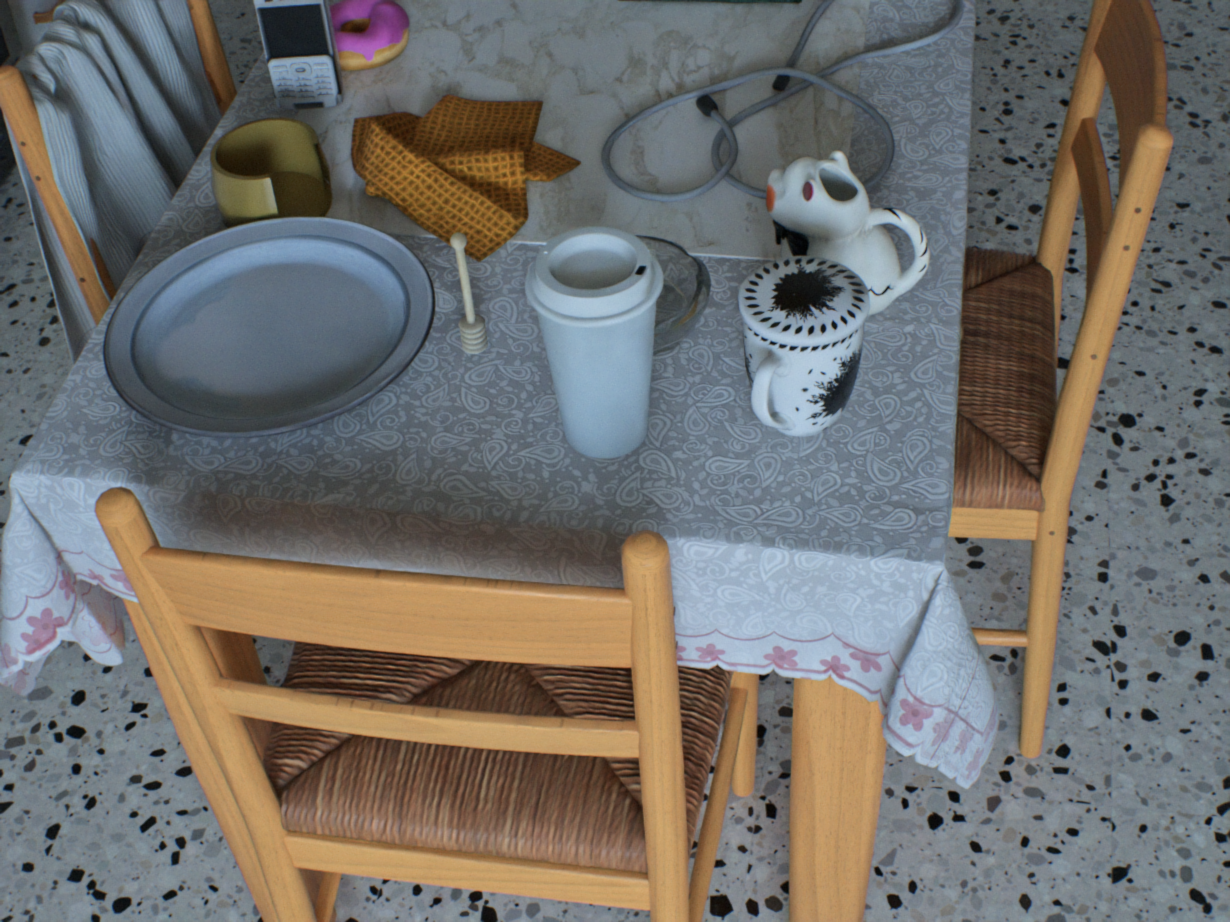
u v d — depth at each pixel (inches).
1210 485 88.11
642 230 56.36
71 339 70.07
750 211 56.74
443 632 45.22
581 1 67.14
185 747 61.35
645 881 55.57
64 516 51.11
